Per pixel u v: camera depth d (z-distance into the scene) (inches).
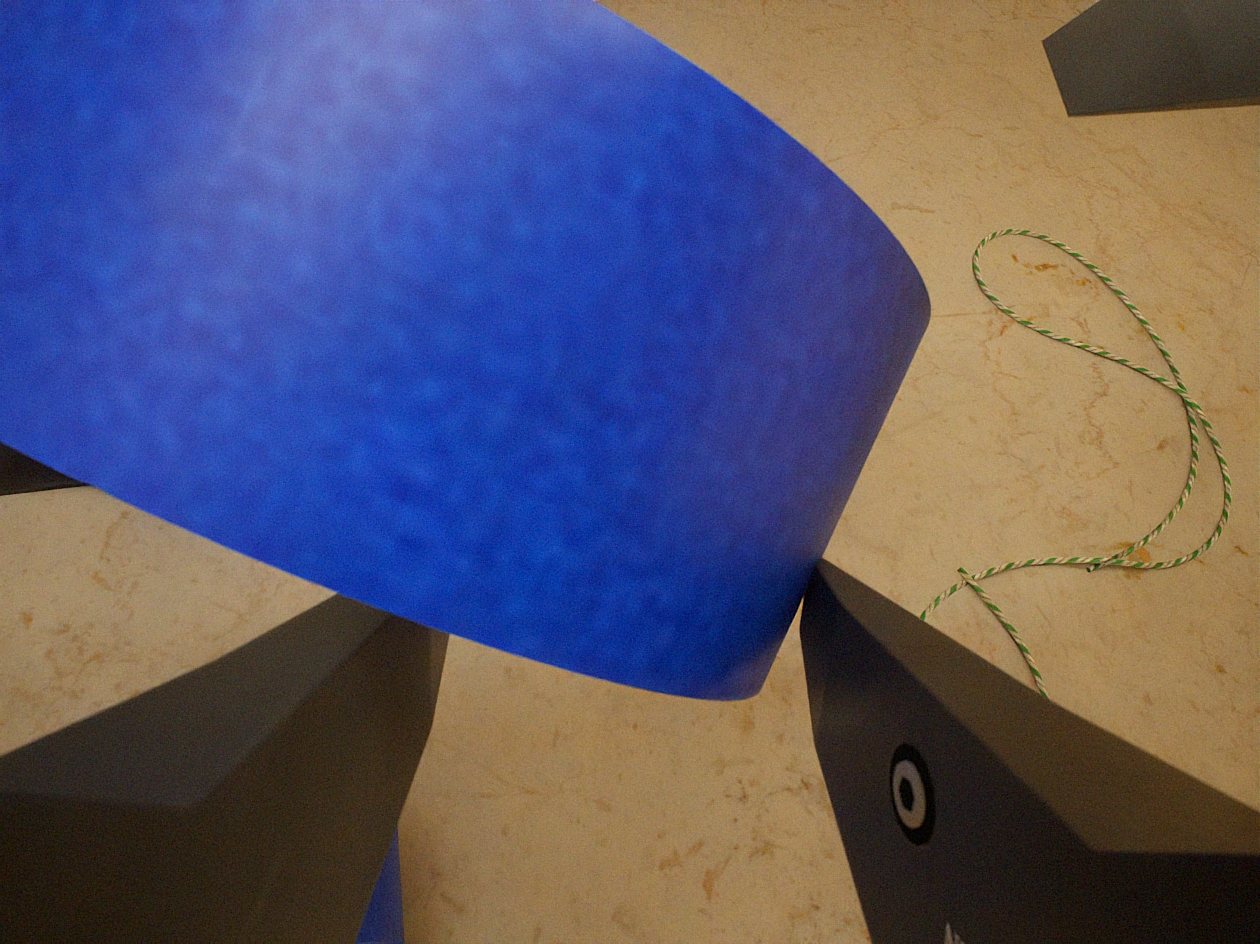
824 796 16.05
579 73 2.84
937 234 22.88
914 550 18.58
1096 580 18.81
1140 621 18.49
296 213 2.75
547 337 2.91
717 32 25.44
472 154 2.80
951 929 2.97
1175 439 20.81
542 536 3.02
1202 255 23.77
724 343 3.19
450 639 16.49
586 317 2.95
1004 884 2.68
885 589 18.09
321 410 2.78
